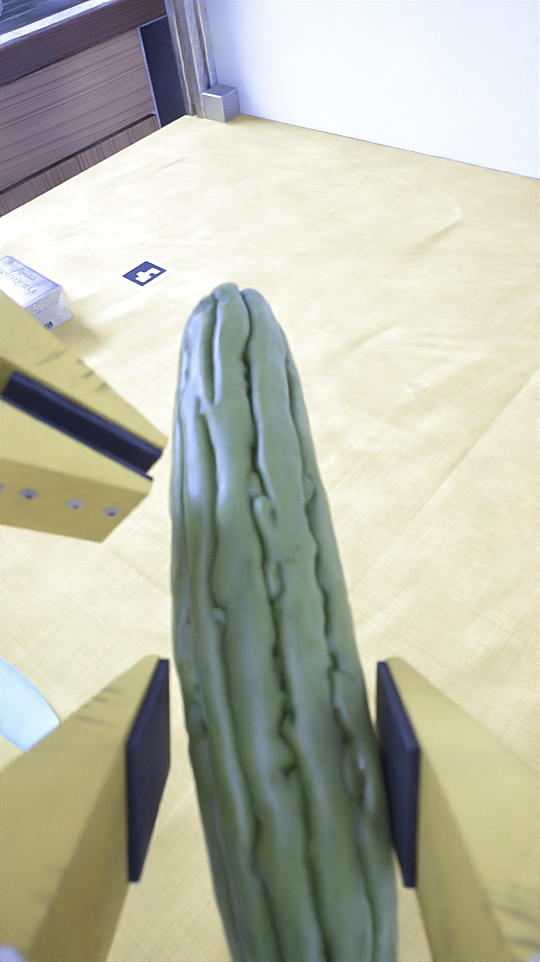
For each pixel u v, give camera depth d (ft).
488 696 1.286
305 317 2.141
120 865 0.329
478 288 2.135
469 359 1.921
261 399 0.513
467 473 1.649
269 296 2.240
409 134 2.765
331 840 0.347
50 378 0.419
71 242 2.634
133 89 4.247
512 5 2.236
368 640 1.390
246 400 0.512
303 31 2.787
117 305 2.309
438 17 2.409
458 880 0.266
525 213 2.391
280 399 0.521
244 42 3.009
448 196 2.531
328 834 0.348
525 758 1.207
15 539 1.677
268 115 3.176
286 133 3.066
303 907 0.337
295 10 2.752
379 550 1.531
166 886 1.140
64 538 1.661
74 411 0.423
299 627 0.396
